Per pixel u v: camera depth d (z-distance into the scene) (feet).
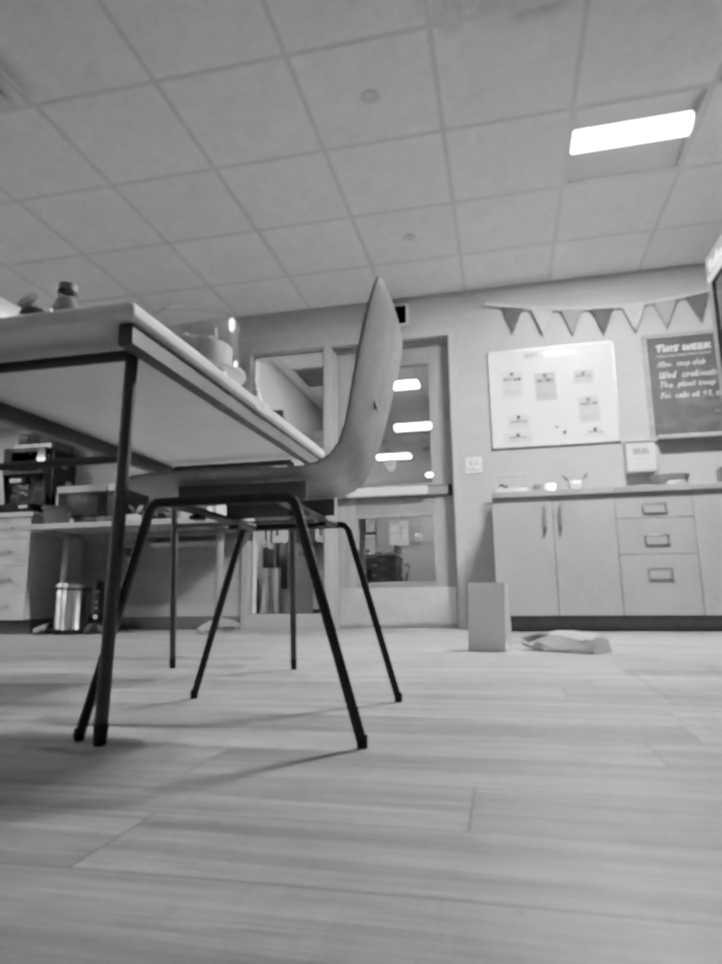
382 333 4.196
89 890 1.756
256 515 4.825
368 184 11.924
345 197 12.293
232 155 11.105
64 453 17.175
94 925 1.568
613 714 4.174
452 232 13.533
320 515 4.526
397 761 3.053
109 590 3.625
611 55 9.180
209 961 1.405
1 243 13.758
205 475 3.899
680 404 14.511
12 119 10.244
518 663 7.290
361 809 2.376
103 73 9.369
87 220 12.955
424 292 16.184
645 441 14.172
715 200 12.594
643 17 8.594
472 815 2.298
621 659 7.610
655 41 8.966
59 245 13.852
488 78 9.539
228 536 16.427
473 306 16.031
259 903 1.663
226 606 16.119
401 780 2.740
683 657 7.777
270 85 9.611
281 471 3.834
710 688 5.263
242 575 16.124
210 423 5.885
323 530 15.928
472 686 5.508
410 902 1.657
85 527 14.598
